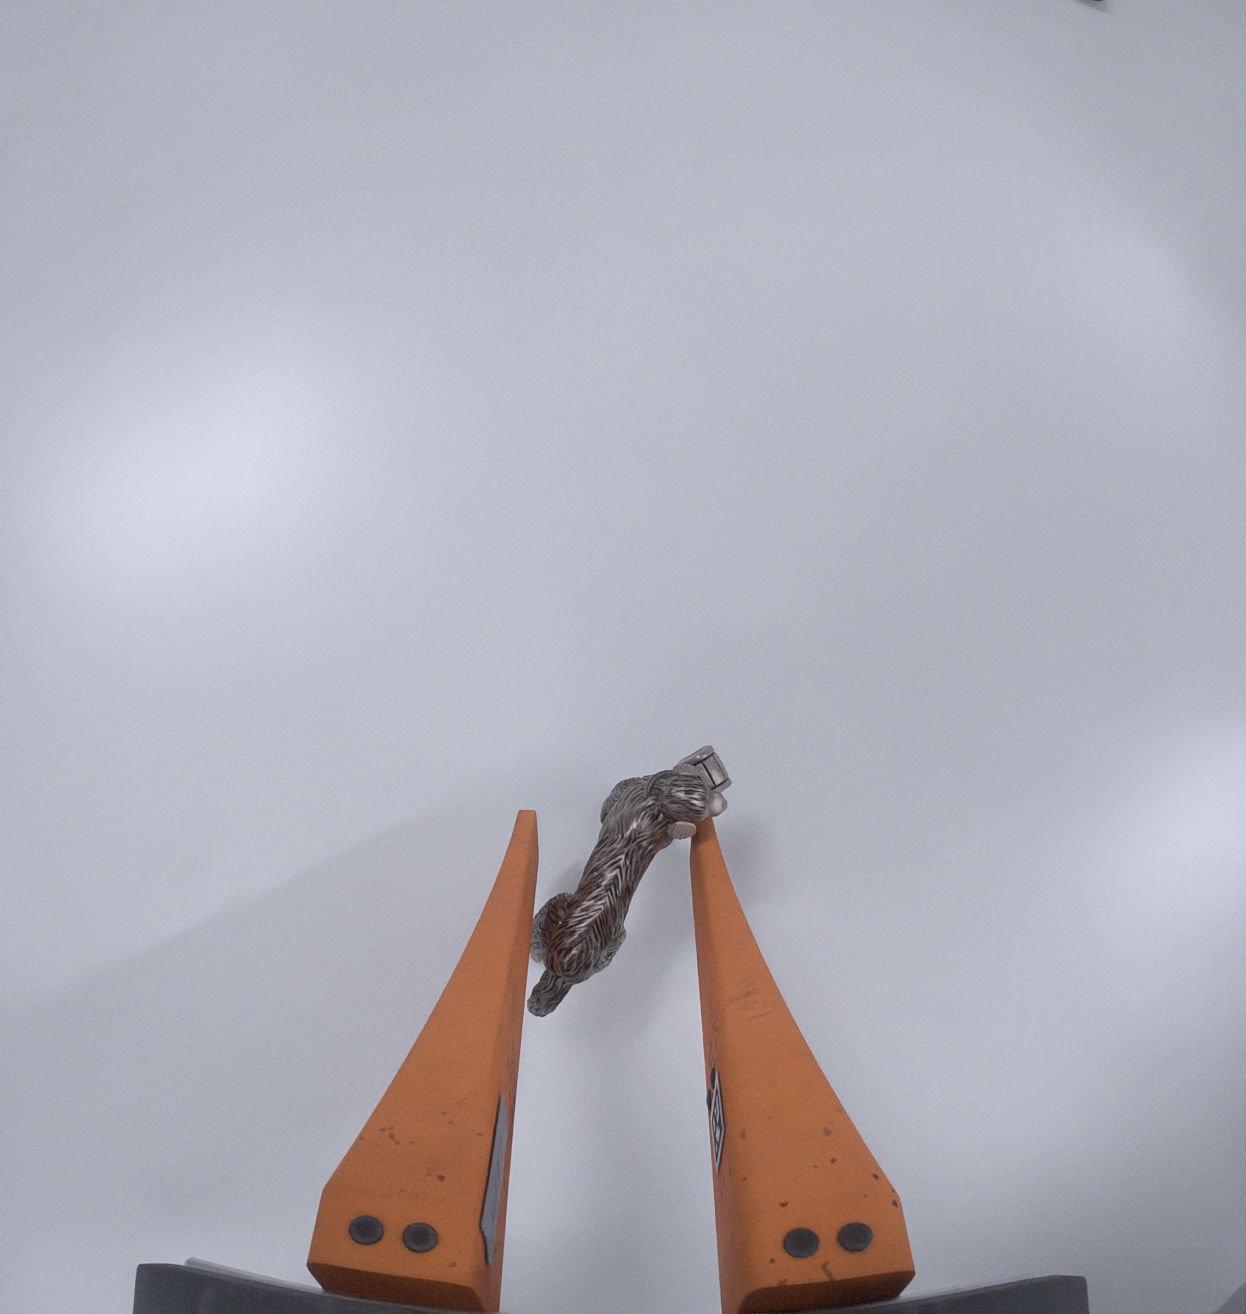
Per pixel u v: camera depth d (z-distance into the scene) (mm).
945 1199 184
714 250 245
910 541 227
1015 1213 184
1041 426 244
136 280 222
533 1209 174
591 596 213
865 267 250
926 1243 180
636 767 204
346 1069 178
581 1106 183
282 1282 83
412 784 197
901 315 247
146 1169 163
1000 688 220
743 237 247
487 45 262
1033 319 255
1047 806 214
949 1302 70
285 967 182
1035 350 252
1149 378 257
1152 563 237
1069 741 219
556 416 224
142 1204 159
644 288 238
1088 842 212
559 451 222
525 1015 187
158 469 208
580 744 204
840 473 230
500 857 195
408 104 250
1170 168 298
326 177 238
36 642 192
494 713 203
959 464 236
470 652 206
